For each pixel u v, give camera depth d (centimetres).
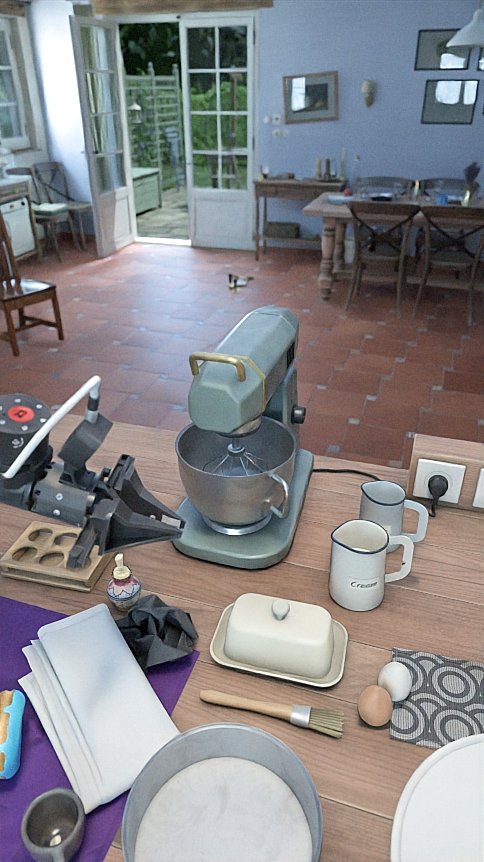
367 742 74.0
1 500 60.3
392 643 87.0
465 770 60.9
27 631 89.2
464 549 104.4
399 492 103.2
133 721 72.7
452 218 419.1
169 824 65.6
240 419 86.5
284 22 550.9
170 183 1127.6
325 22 541.0
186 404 349.5
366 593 90.4
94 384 54.1
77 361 404.5
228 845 63.8
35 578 97.8
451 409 341.8
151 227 783.8
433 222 427.2
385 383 372.0
